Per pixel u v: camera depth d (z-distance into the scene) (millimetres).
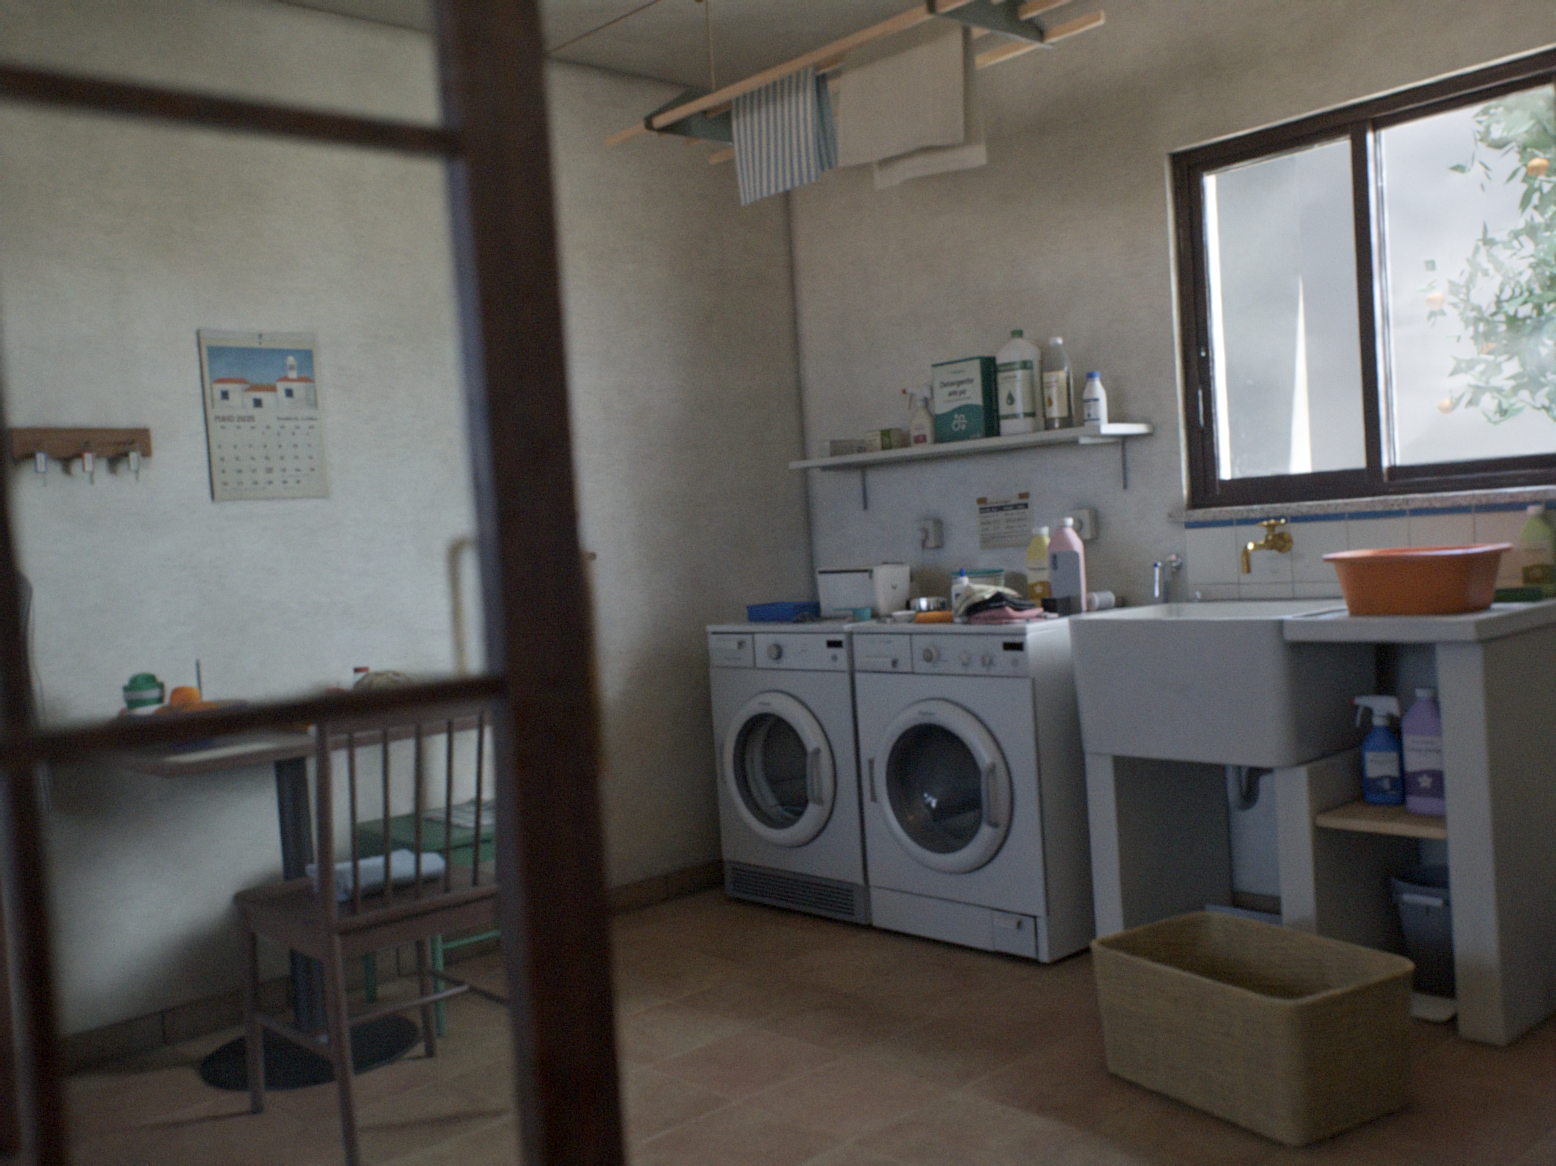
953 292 4455
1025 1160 2553
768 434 4871
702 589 4667
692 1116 2843
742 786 4349
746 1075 3036
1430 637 2913
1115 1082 2870
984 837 3655
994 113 4291
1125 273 4008
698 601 4655
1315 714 3249
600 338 4413
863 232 4709
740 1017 3400
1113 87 3992
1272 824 3814
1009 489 4356
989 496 4414
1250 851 3867
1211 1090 2685
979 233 4365
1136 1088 2834
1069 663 3681
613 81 4464
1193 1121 2668
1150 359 3971
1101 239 4056
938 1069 2997
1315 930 3198
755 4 3984
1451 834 2964
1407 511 3487
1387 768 3244
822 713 4111
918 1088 2905
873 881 4022
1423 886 3420
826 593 4346
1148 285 3958
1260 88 3683
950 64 3054
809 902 4215
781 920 4217
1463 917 2961
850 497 4844
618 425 4453
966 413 4222
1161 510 3982
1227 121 3754
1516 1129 2558
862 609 4136
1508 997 2939
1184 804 3761
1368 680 3417
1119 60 3972
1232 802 3541
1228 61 3741
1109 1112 2730
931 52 3072
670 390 4592
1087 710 3539
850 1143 2673
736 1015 3416
